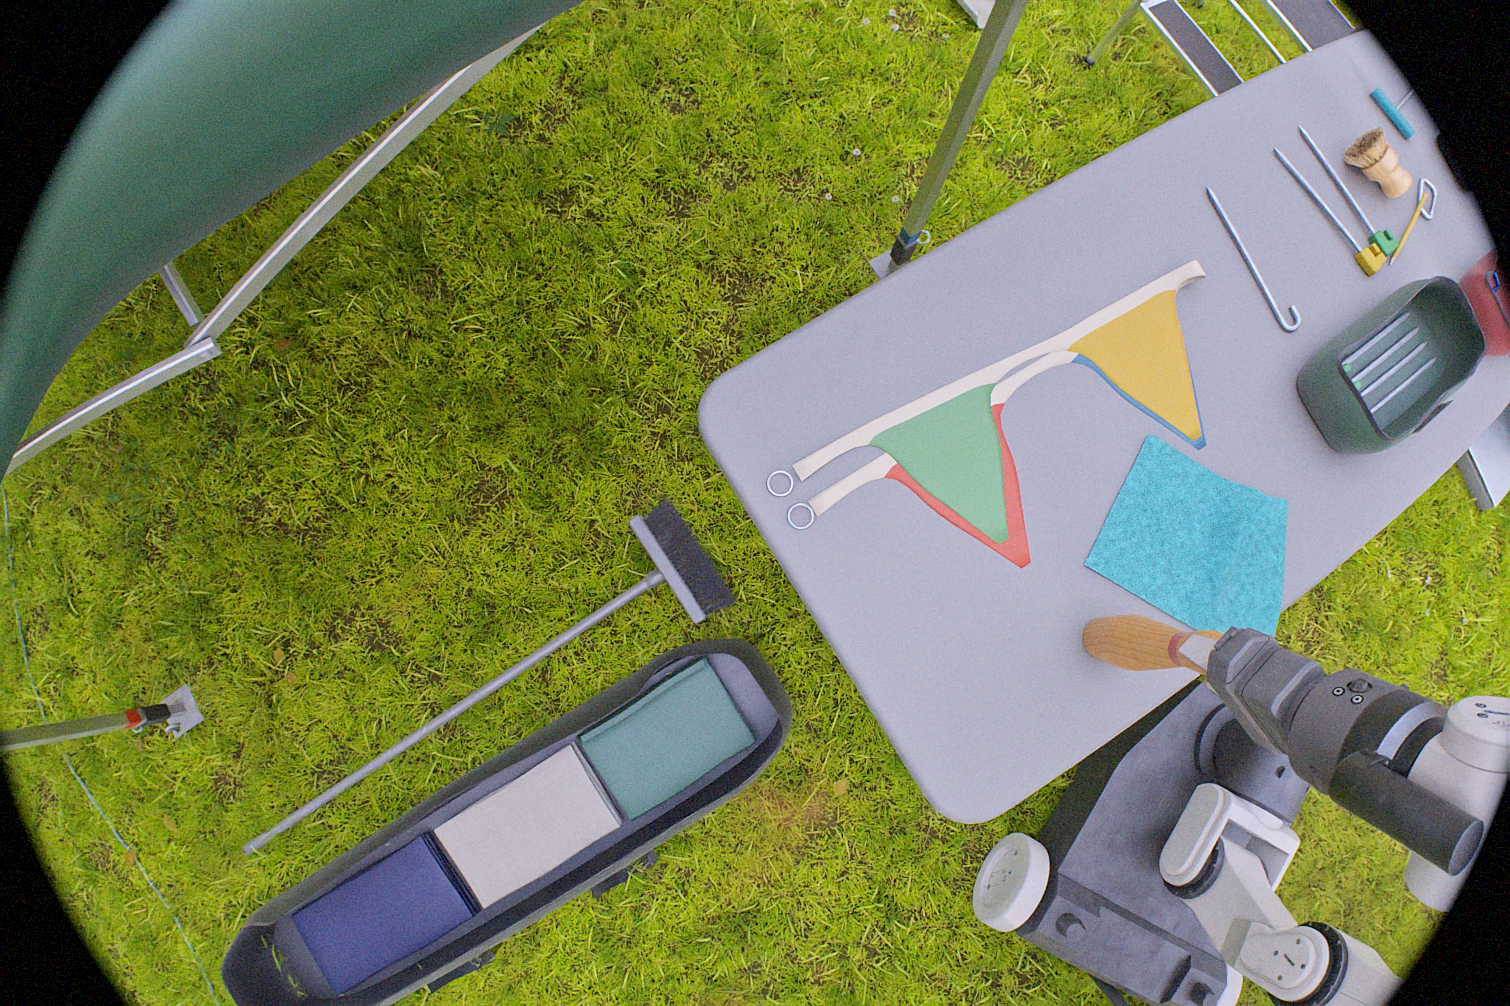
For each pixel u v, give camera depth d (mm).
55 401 1524
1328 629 1498
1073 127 1617
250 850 1427
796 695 1492
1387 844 1446
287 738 1476
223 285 1547
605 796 1440
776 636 1502
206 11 318
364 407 1522
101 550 1493
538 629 1502
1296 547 782
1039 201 819
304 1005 1387
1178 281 800
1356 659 1502
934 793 757
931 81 1609
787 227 1587
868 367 799
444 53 436
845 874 1454
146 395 1527
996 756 760
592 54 1628
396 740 1461
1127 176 823
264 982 1356
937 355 800
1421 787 325
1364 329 743
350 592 1507
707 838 1456
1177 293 810
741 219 1588
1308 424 796
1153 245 815
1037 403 796
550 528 1505
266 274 562
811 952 1433
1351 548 783
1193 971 1236
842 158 1604
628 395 1537
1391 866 1448
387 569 1512
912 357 800
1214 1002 1194
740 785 1293
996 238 814
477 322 1556
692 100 1616
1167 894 1292
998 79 1601
